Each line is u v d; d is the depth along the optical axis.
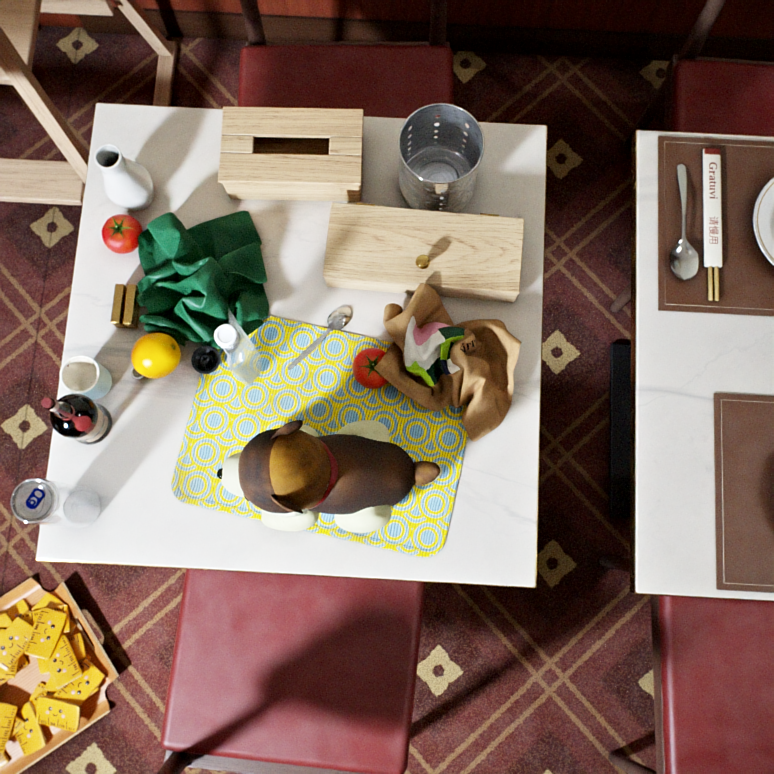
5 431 1.947
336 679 1.397
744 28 1.996
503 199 1.253
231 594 1.422
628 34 2.033
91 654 1.850
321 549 1.159
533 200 1.253
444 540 1.158
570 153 2.073
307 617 1.415
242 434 1.186
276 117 1.203
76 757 1.816
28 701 1.832
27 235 2.036
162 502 1.171
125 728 1.827
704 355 1.208
